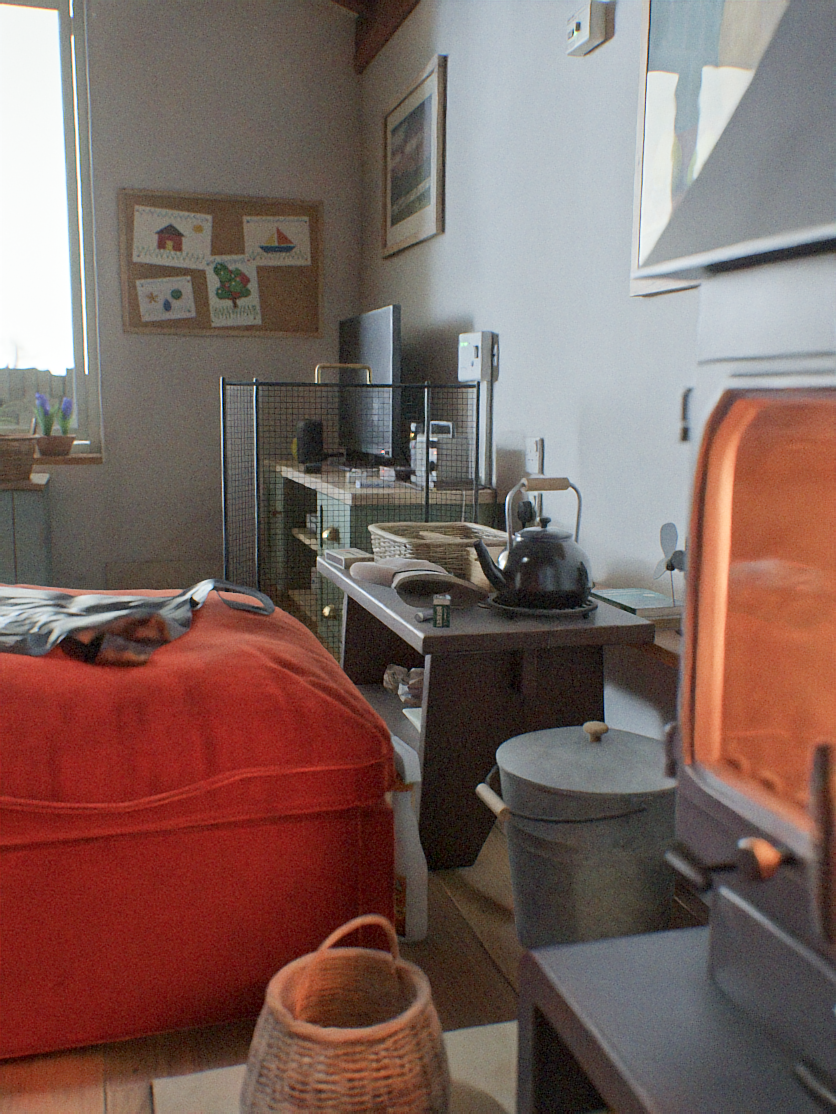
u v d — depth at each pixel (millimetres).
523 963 1010
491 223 2860
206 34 4014
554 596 1688
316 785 1234
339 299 4280
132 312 4061
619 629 1675
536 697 1758
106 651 1255
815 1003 794
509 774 1446
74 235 4187
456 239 3143
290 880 1255
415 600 1808
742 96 854
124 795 1176
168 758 1188
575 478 2400
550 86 2472
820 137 740
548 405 2532
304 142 4161
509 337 2761
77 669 1255
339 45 4147
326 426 4337
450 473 2782
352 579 2067
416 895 1505
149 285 4064
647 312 2068
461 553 2122
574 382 2390
